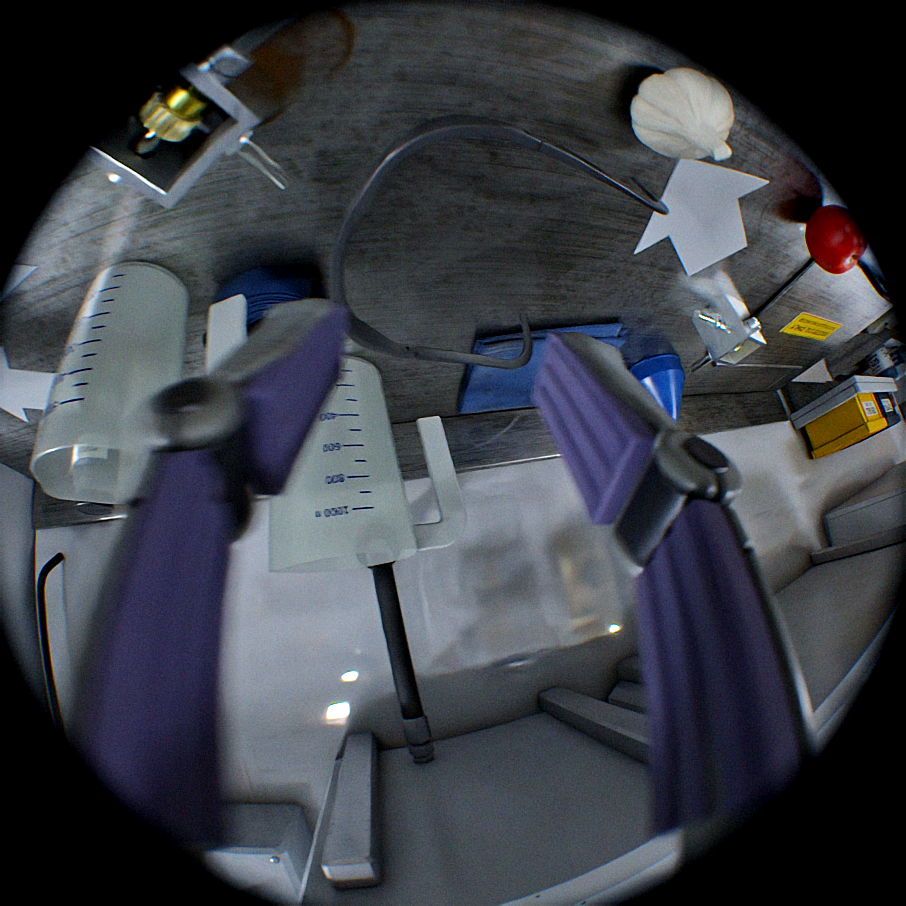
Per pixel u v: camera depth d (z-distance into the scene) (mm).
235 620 387
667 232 236
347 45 98
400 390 409
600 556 481
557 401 65
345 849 143
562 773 235
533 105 141
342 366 72
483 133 121
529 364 394
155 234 159
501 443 494
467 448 484
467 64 117
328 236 207
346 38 94
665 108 113
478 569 453
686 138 122
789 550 541
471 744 340
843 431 531
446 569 448
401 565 441
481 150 168
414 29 96
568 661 430
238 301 187
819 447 594
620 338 369
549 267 269
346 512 273
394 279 256
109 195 122
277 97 114
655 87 109
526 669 420
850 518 509
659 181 190
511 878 125
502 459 486
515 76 124
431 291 276
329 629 404
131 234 151
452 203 202
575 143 165
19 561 321
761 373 544
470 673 410
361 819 179
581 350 62
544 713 386
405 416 470
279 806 303
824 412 559
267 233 191
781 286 304
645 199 151
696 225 227
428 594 435
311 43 93
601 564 478
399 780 275
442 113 142
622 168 182
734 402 605
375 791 231
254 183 156
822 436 587
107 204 126
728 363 353
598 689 421
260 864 205
